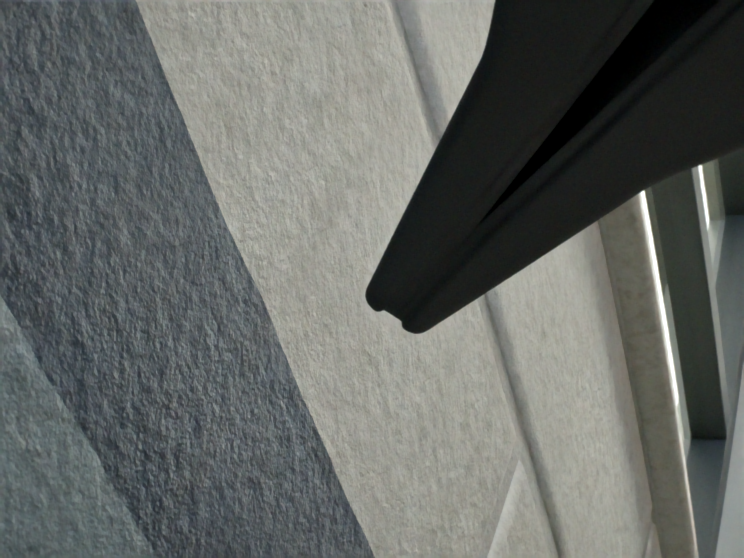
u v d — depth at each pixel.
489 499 0.393
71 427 0.195
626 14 0.077
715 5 0.074
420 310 0.100
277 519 0.260
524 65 0.081
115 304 0.208
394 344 0.321
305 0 0.276
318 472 0.279
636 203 0.536
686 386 1.668
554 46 0.080
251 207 0.252
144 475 0.214
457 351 0.366
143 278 0.216
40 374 0.188
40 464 0.188
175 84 0.226
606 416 0.552
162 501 0.219
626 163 0.084
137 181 0.214
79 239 0.198
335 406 0.288
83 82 0.199
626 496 0.594
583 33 0.078
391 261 0.098
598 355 0.538
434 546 0.346
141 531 0.213
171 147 0.224
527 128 0.085
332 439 0.286
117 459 0.207
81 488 0.197
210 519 0.235
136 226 0.214
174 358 0.225
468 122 0.086
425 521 0.340
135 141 0.214
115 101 0.208
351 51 0.299
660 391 0.606
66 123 0.195
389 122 0.320
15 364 0.183
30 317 0.186
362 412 0.302
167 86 0.223
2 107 0.180
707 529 1.591
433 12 0.352
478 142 0.087
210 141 0.237
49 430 0.190
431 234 0.094
